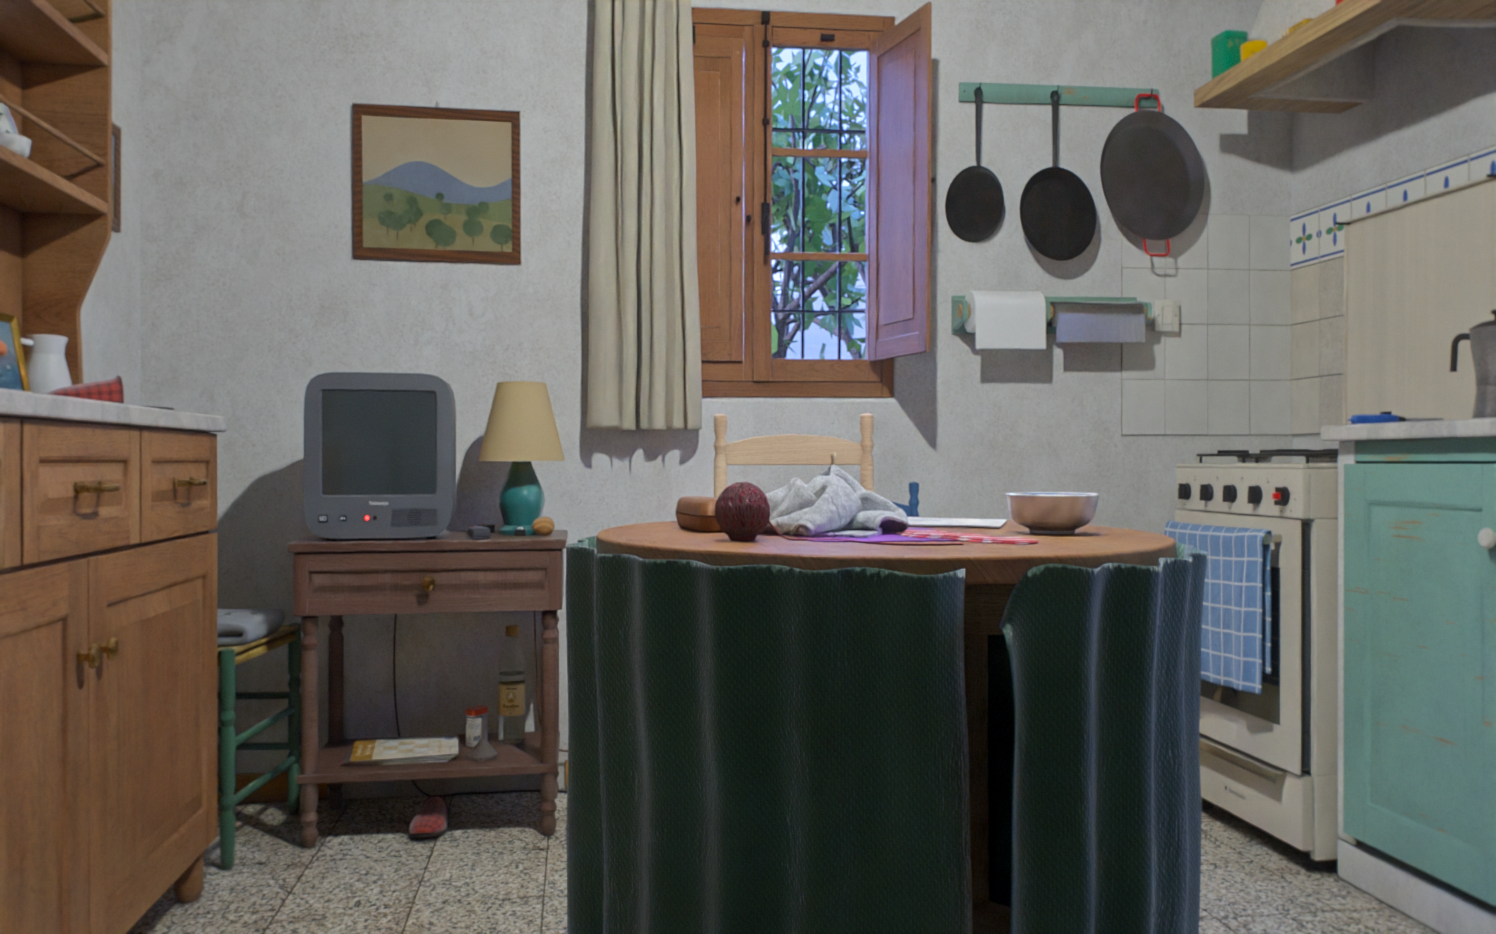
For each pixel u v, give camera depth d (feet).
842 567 4.319
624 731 4.930
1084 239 11.595
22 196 7.729
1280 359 12.019
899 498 11.515
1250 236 11.980
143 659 7.065
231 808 8.963
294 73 10.777
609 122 10.712
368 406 9.499
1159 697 4.742
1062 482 11.734
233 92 10.709
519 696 10.359
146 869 7.094
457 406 10.961
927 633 4.167
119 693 6.690
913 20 10.641
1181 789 4.791
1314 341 11.644
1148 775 4.510
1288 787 8.947
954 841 4.263
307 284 10.784
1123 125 11.750
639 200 10.904
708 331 11.238
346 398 9.471
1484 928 7.352
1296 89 10.696
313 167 10.796
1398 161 10.499
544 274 11.070
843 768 4.304
